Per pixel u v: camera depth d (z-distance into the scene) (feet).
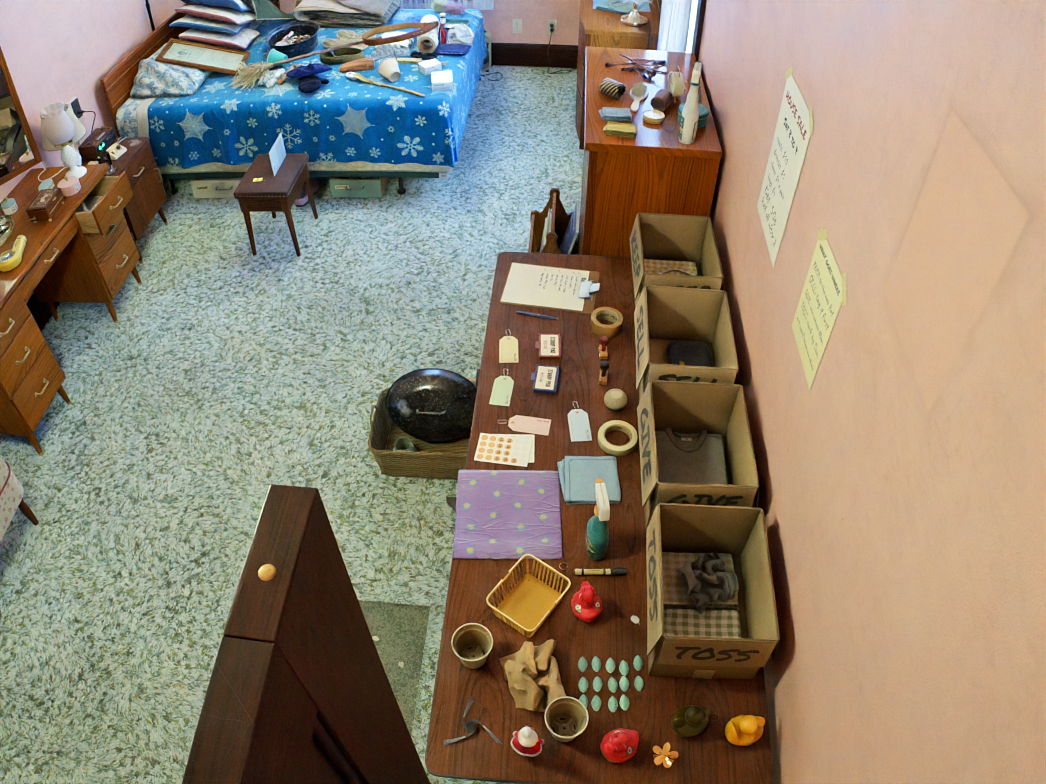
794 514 5.419
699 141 8.334
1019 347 2.652
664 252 8.805
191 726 7.520
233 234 13.541
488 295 12.312
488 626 5.857
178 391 10.852
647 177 8.564
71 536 9.093
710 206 8.781
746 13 7.324
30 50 10.453
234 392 10.848
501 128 16.151
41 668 7.808
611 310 8.148
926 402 3.451
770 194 6.431
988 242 2.892
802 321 5.458
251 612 1.409
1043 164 2.457
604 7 14.259
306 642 1.555
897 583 3.616
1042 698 2.274
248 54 14.161
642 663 5.622
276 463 9.978
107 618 8.323
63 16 11.141
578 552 6.318
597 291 8.604
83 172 10.639
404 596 8.679
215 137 13.194
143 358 11.365
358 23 14.997
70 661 7.905
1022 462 2.593
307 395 10.823
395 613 8.511
